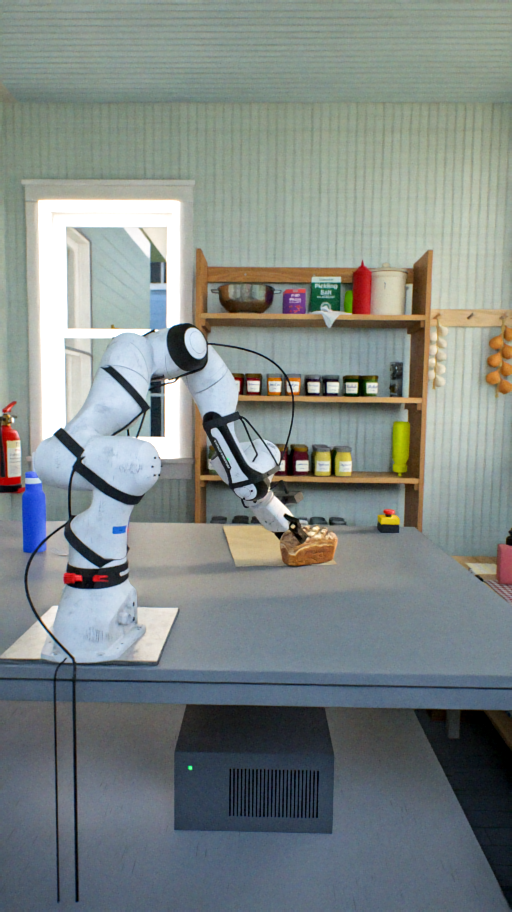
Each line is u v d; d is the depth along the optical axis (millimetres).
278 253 2883
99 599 1128
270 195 2860
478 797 2148
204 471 2839
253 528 2266
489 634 1247
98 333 2989
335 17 2198
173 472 2977
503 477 2948
